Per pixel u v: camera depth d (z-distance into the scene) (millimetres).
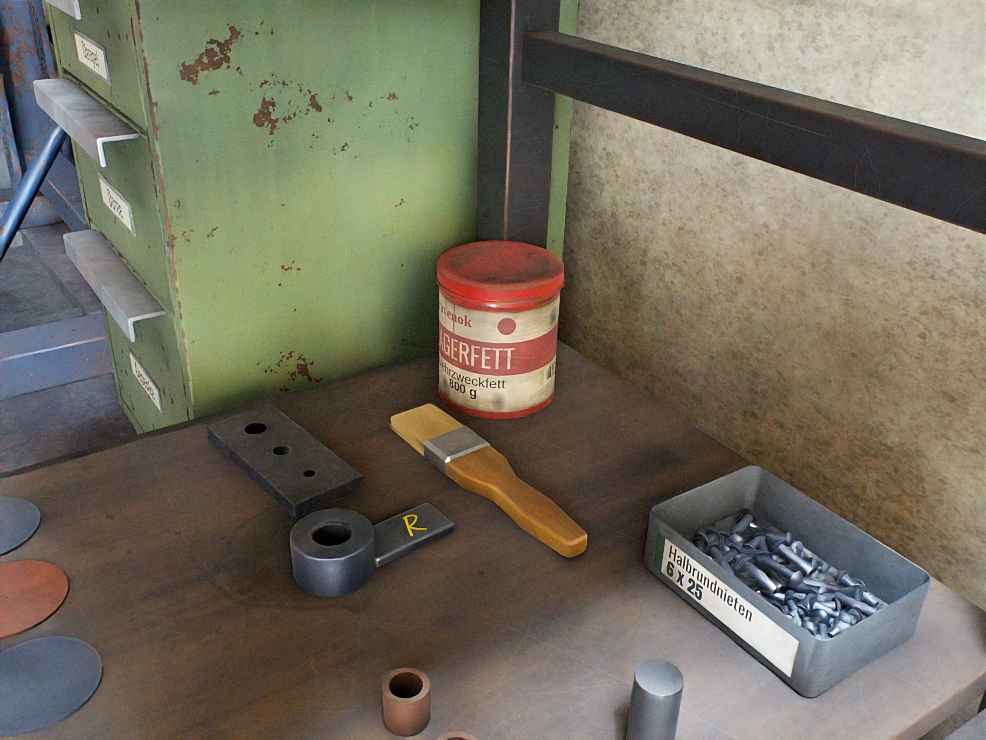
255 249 848
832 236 778
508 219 864
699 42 845
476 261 778
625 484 711
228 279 845
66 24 923
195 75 758
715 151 861
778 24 772
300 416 784
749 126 617
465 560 631
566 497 695
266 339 891
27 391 1315
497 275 754
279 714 515
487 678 541
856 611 574
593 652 561
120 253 985
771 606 535
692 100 653
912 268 725
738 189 849
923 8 668
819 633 564
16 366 1293
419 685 511
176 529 651
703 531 650
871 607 575
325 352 933
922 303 725
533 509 655
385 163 885
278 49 786
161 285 863
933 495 759
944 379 726
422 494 694
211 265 831
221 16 751
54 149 1241
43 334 1345
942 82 670
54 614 577
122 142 853
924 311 726
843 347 797
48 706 514
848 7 716
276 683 534
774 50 781
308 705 521
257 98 793
